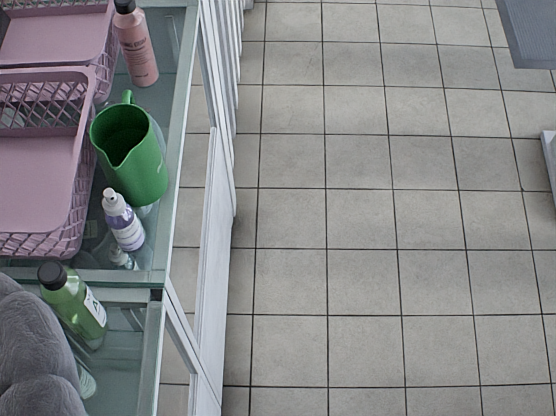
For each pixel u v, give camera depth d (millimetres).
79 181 857
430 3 2376
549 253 1871
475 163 2026
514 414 1645
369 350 1743
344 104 2144
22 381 608
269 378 1710
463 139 2071
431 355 1732
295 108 2138
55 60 886
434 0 2384
